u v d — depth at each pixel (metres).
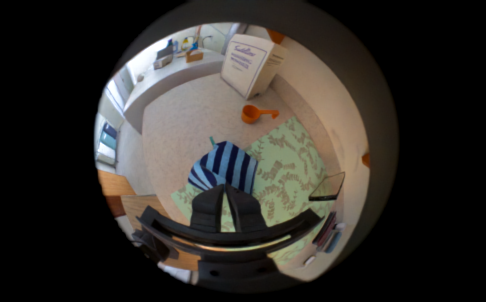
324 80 0.188
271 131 0.288
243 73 0.234
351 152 0.189
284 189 0.227
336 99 0.187
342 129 0.215
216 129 0.237
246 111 0.283
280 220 0.183
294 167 0.265
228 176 0.190
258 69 0.192
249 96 0.291
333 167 0.293
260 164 0.235
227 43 0.288
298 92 0.320
